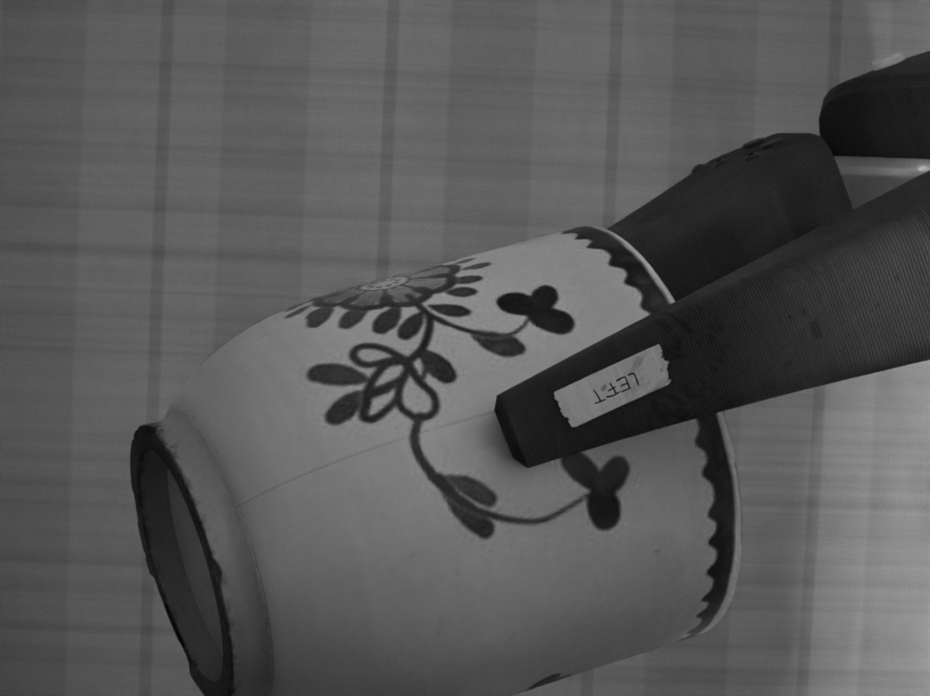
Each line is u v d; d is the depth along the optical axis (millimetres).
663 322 314
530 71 710
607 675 722
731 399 315
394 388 322
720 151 714
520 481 321
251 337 336
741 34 712
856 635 726
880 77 383
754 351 313
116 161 705
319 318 333
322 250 710
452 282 339
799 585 724
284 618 319
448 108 709
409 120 709
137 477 347
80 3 701
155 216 706
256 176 707
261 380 326
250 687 329
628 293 337
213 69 704
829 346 310
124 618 713
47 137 703
